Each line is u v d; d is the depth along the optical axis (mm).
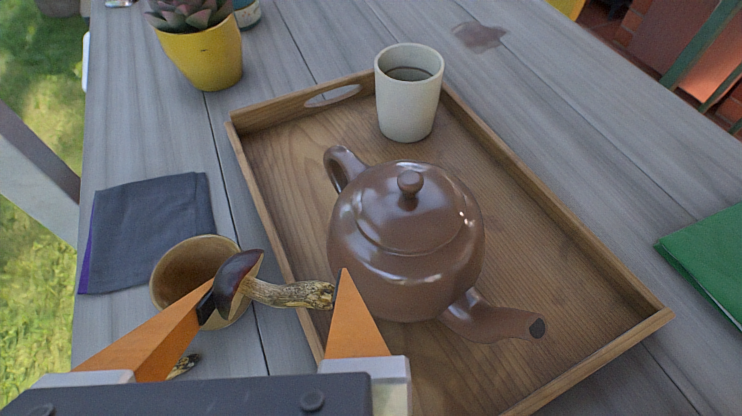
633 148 499
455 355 336
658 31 1718
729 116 1622
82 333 355
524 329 234
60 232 919
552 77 589
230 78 557
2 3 2218
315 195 441
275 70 599
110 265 387
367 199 281
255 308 369
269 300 180
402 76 492
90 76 588
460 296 296
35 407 96
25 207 833
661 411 317
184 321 156
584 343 342
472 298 296
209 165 479
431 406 312
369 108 533
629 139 509
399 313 288
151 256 395
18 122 768
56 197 845
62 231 919
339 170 385
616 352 302
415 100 431
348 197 302
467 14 702
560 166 480
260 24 680
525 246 402
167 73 593
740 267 380
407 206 273
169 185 444
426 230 265
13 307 1145
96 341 350
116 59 615
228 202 447
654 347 348
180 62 511
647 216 435
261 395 97
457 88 573
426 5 722
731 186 461
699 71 1616
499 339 270
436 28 673
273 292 181
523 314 241
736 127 739
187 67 517
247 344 349
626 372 335
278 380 101
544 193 416
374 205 277
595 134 514
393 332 348
